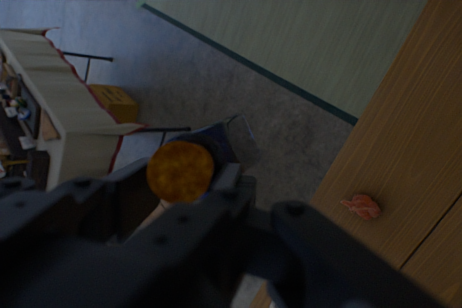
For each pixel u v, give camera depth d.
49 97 1.475
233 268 0.091
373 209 0.424
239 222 0.083
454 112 0.371
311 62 1.309
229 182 0.108
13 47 1.807
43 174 1.455
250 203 0.101
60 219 0.074
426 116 0.391
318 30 1.279
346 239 0.070
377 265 0.061
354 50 1.188
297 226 0.075
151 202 0.134
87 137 1.359
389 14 1.097
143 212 0.127
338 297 0.057
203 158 0.110
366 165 0.445
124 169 0.119
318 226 0.076
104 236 0.102
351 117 1.211
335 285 0.058
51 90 1.531
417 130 0.399
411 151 0.405
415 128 0.400
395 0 1.080
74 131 1.312
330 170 0.481
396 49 1.091
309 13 1.299
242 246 0.088
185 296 0.051
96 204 0.095
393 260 0.430
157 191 0.111
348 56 1.204
